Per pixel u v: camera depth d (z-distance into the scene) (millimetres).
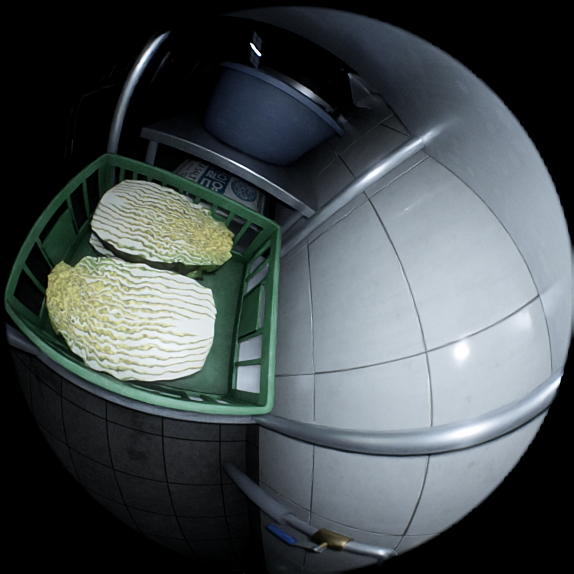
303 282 535
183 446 353
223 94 239
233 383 343
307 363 410
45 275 173
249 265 506
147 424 319
